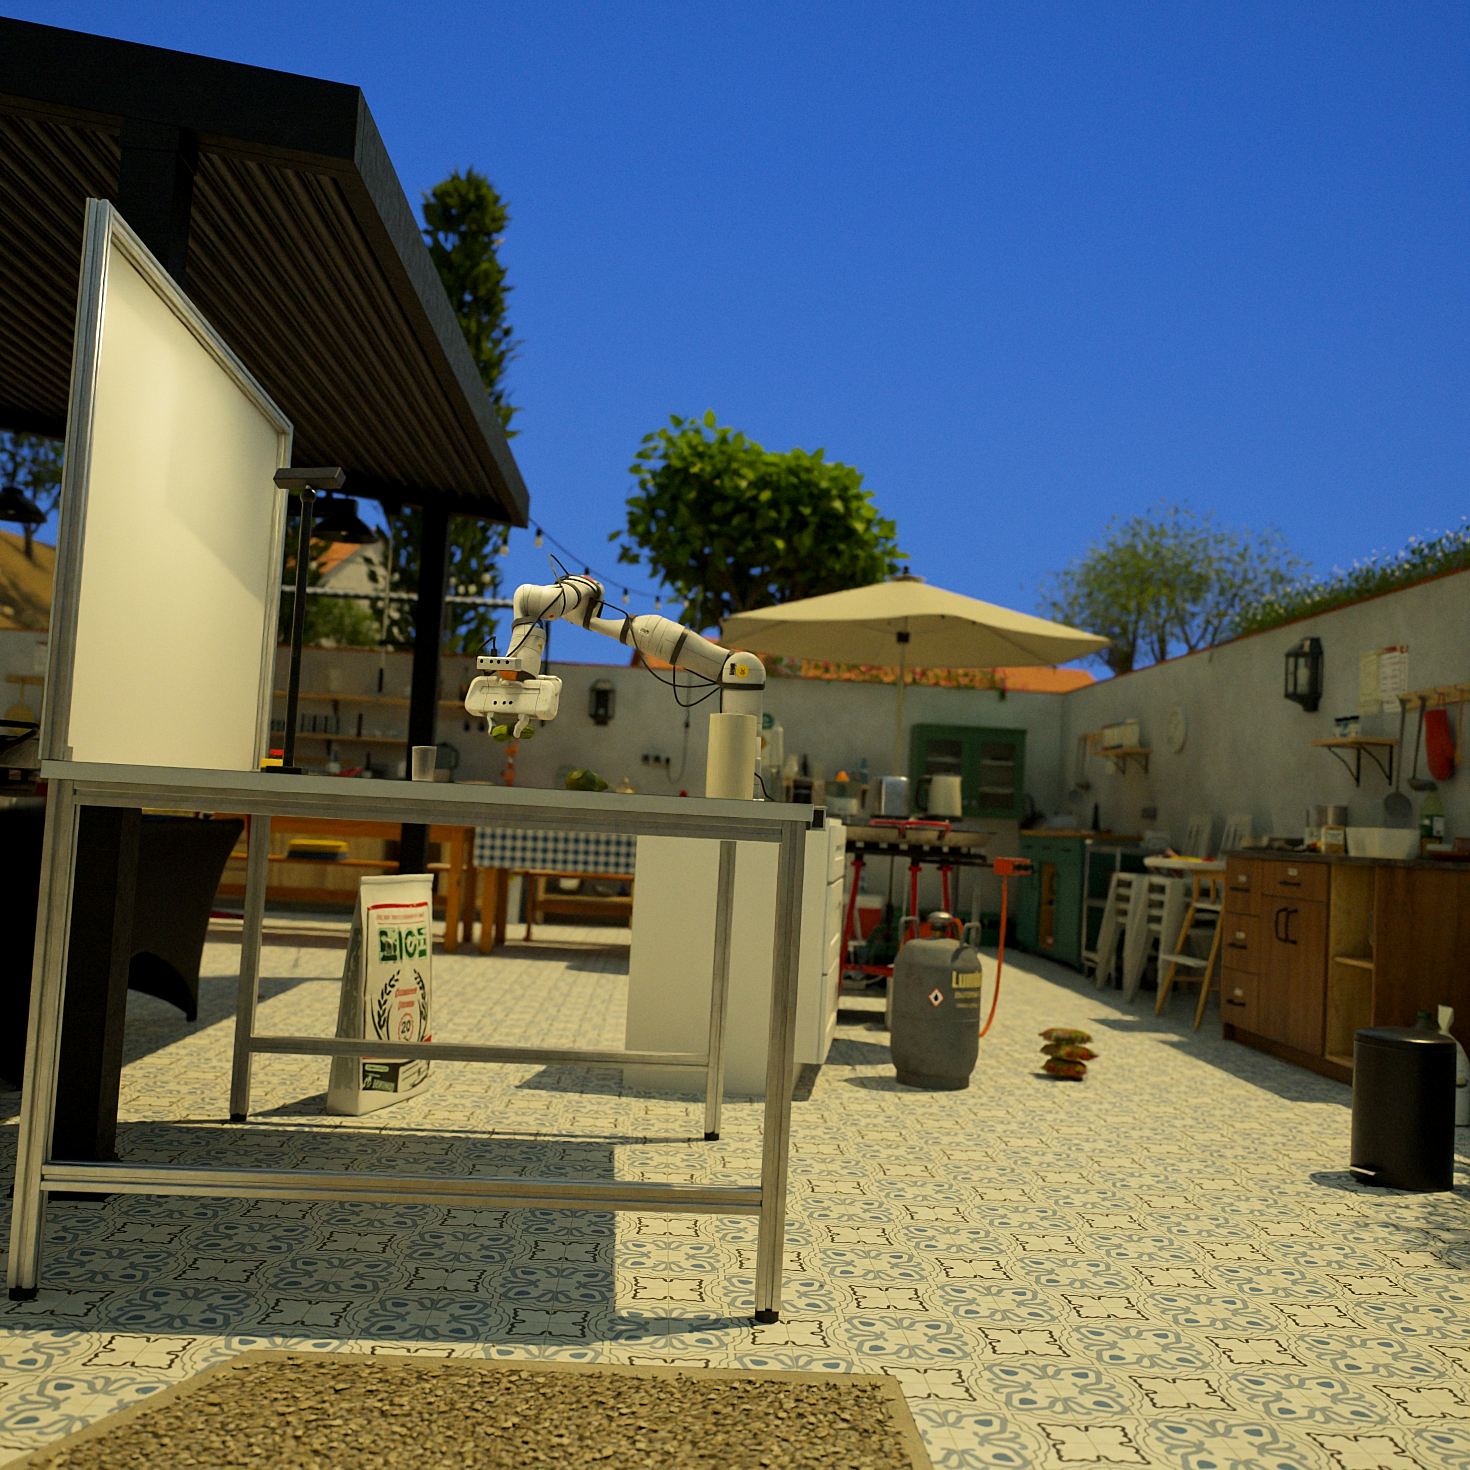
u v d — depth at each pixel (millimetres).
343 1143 3603
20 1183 2391
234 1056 3777
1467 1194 3732
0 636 11225
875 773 11486
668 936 4597
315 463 7033
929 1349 2397
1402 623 6241
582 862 8399
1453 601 5841
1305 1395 2286
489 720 2978
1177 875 7195
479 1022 5752
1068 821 11219
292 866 10658
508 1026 5690
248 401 3576
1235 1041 6455
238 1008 3785
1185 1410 2198
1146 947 7762
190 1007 5359
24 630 11241
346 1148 3552
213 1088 4180
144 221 3133
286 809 2461
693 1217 3113
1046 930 10272
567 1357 2273
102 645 2675
